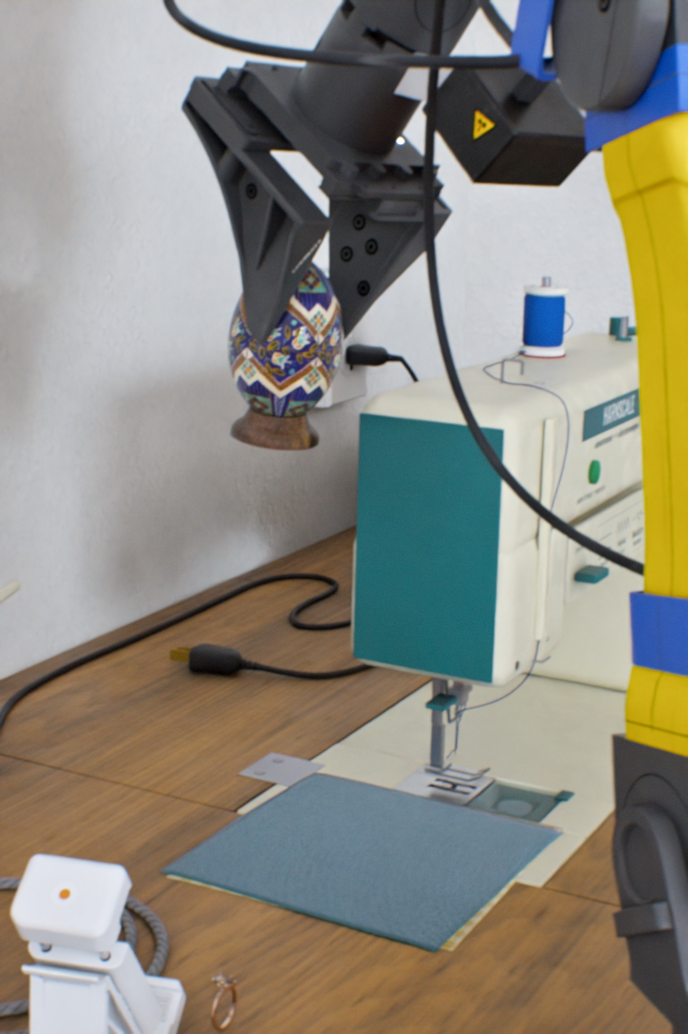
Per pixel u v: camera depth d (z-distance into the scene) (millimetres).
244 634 1263
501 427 882
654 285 526
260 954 786
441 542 906
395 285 1626
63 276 1162
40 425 1161
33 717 1081
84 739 1046
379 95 780
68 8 1129
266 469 1449
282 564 1459
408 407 906
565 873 878
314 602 1346
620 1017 739
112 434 1239
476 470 888
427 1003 747
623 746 543
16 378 1131
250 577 1416
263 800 961
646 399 537
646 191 518
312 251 793
